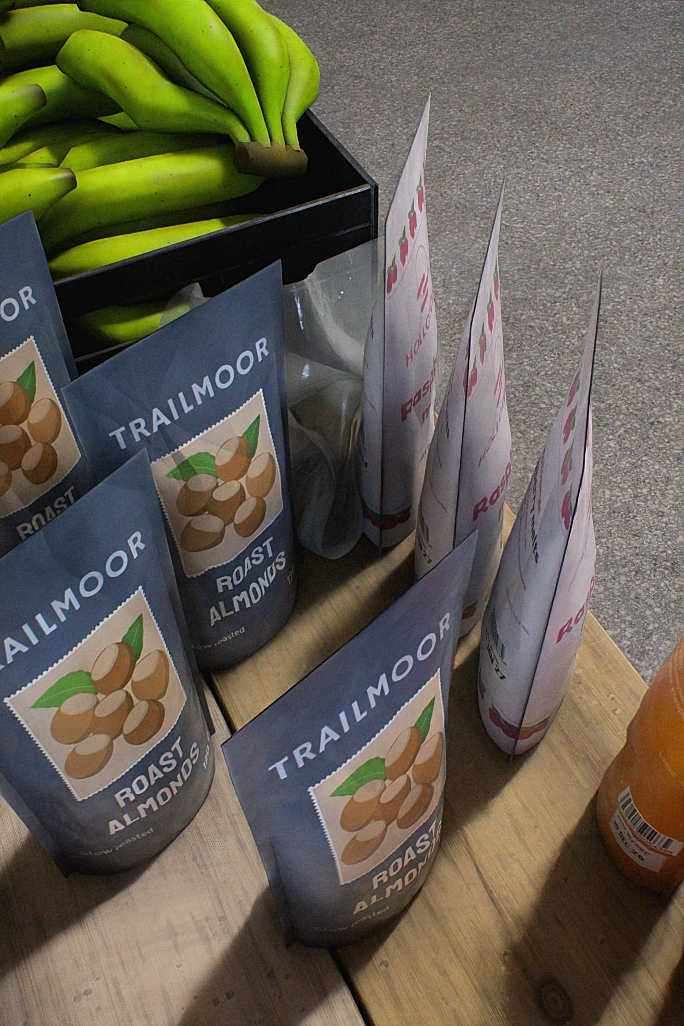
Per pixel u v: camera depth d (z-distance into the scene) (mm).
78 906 490
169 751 450
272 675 568
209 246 569
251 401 461
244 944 477
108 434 416
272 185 762
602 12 2365
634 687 557
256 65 588
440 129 2064
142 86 577
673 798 415
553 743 537
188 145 630
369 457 565
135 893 493
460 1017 455
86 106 660
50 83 645
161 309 608
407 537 627
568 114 2087
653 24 2321
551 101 2121
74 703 389
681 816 419
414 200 481
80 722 396
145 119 584
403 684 354
